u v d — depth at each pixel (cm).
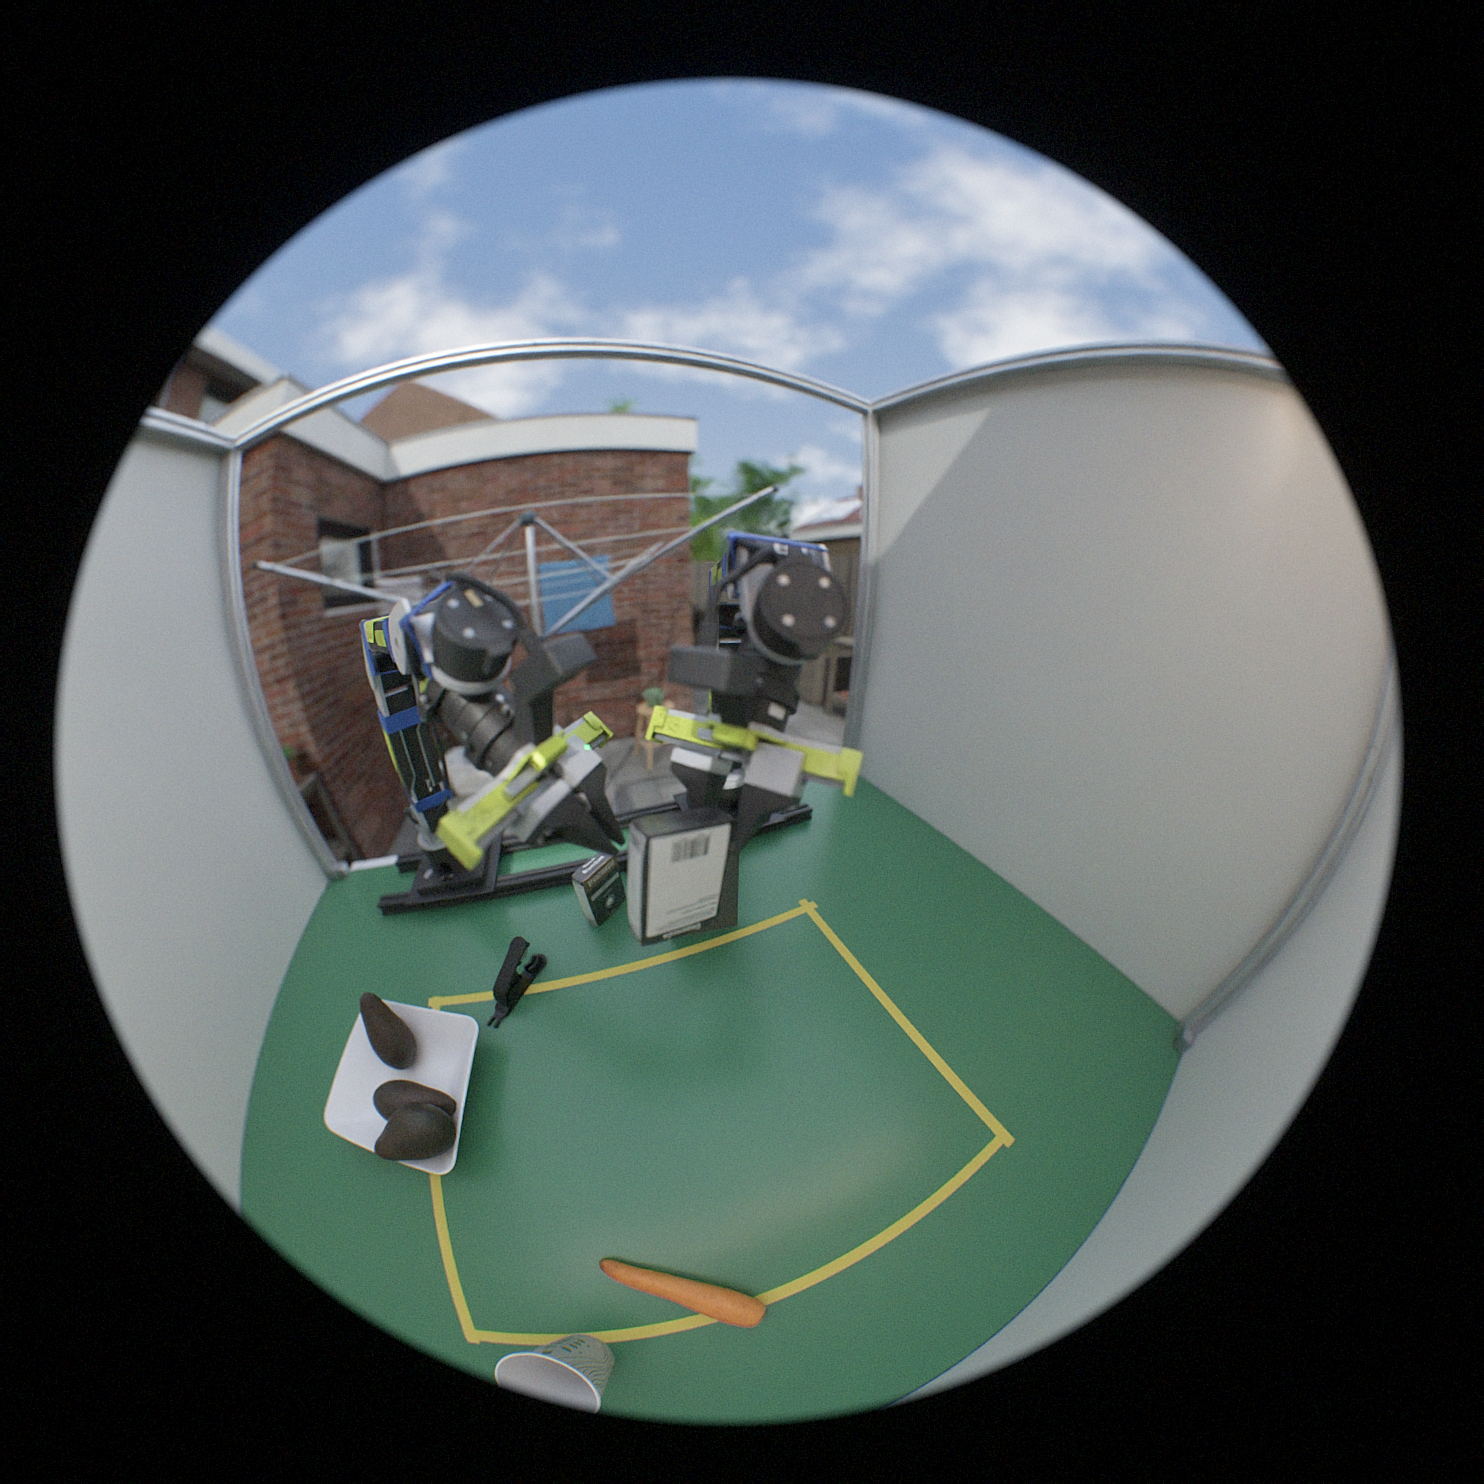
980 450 41.9
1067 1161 12.1
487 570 227.5
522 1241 10.4
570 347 33.1
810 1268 10.7
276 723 98.9
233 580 20.8
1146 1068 16.2
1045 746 47.4
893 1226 13.4
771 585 21.3
